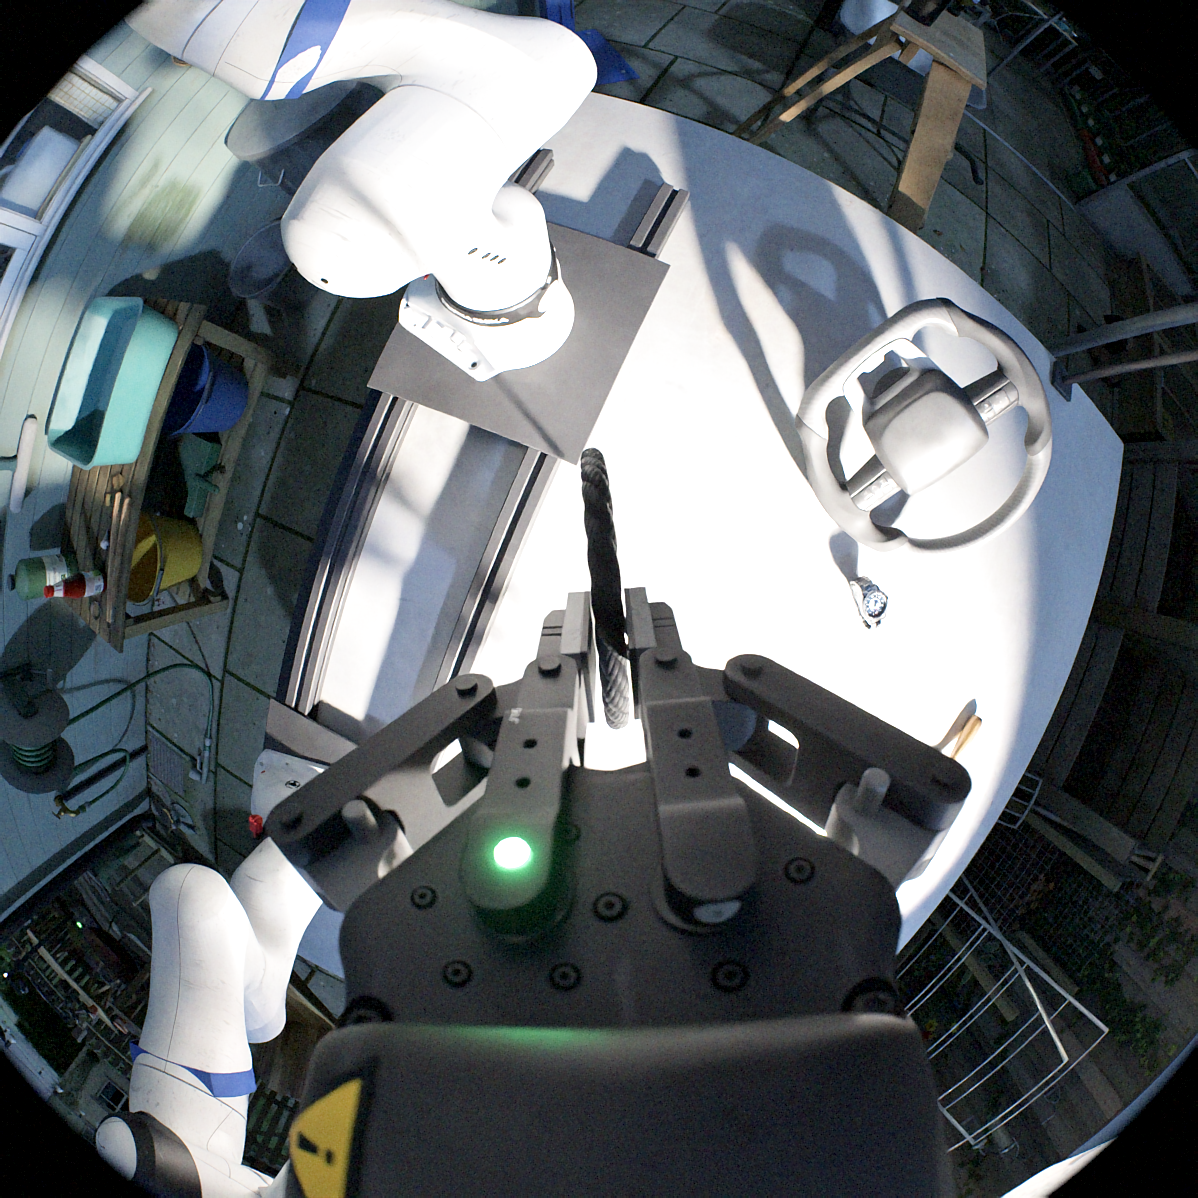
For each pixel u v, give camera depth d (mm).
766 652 650
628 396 601
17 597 709
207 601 1333
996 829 1520
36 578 695
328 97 666
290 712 613
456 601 638
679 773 73
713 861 55
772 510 622
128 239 632
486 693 104
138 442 813
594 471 157
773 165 539
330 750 621
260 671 1482
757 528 626
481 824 64
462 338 484
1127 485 1244
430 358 547
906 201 623
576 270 531
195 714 1511
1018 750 686
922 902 734
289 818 70
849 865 58
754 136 695
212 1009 217
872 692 661
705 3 1024
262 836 497
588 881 63
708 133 530
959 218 1225
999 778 693
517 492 578
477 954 52
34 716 695
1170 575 1054
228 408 1144
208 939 264
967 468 611
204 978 235
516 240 308
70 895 1814
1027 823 1364
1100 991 738
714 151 537
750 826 59
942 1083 1204
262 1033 291
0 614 636
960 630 649
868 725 82
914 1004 1764
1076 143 967
